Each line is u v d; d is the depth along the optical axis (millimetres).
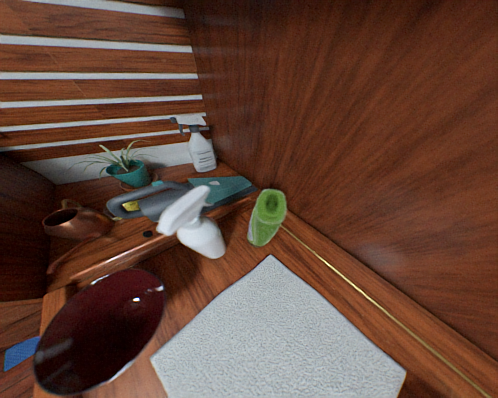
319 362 232
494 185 146
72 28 292
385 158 201
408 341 255
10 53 291
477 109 129
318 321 268
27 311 286
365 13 145
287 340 249
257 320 266
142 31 326
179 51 376
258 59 257
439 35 123
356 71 173
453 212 180
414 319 277
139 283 259
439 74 134
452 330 267
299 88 233
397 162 193
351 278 326
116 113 432
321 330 259
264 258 352
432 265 235
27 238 328
